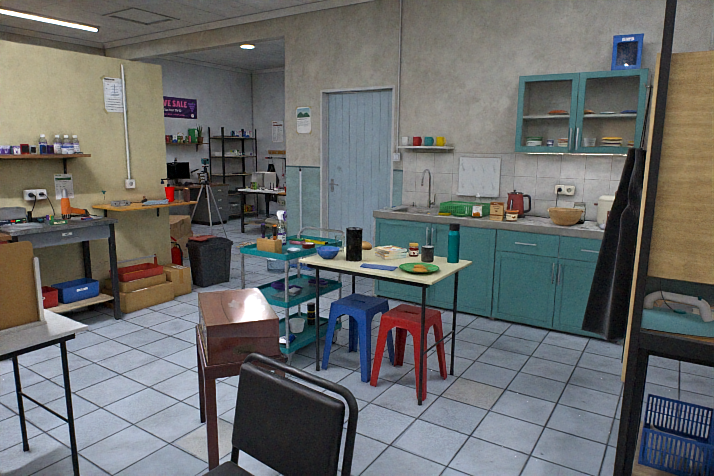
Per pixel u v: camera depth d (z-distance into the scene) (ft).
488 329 13.248
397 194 17.252
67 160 13.528
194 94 30.277
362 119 18.004
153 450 7.784
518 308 13.515
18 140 12.462
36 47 12.572
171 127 29.172
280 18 18.942
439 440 8.161
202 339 7.712
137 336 12.460
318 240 12.216
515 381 10.276
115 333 12.636
